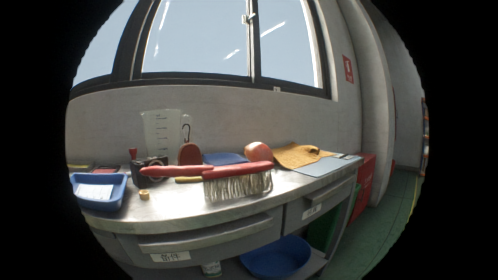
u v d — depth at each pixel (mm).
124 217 207
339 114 1275
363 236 973
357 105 1488
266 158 553
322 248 942
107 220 175
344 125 1333
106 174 321
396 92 2306
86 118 432
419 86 1471
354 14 1275
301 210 437
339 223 659
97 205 181
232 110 793
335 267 731
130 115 562
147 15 609
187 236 258
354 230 1119
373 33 1214
